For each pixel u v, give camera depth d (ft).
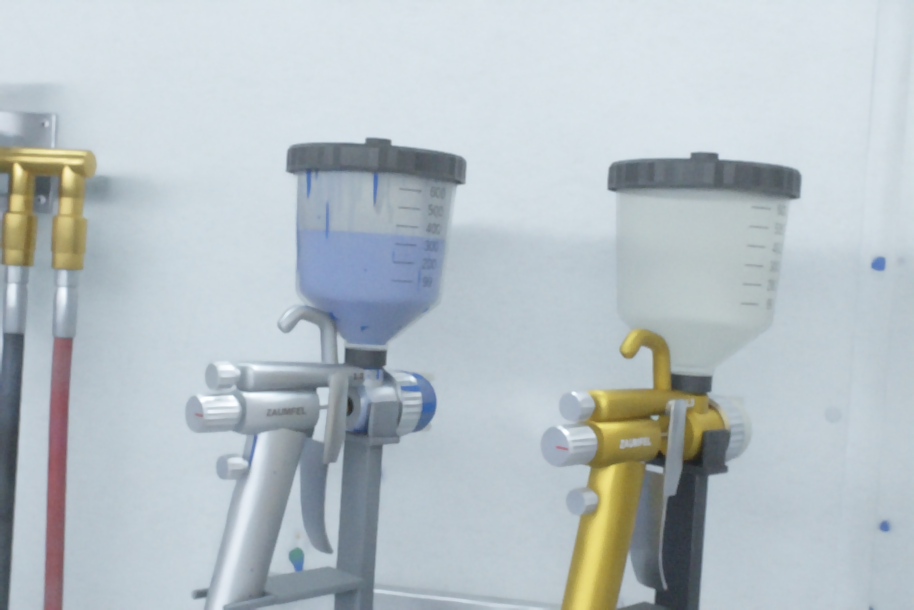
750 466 2.598
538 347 2.677
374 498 2.157
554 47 2.659
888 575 2.550
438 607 2.616
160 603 2.853
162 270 2.837
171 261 2.832
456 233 2.707
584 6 2.645
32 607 2.914
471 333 2.704
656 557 1.978
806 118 2.564
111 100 2.853
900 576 2.546
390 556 2.748
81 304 2.876
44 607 2.686
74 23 2.866
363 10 2.736
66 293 2.653
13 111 2.887
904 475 2.540
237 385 1.973
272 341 2.790
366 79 2.738
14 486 2.707
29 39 2.888
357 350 2.128
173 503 2.842
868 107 2.540
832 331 2.562
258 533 1.972
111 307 2.862
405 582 2.743
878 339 2.529
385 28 2.728
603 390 1.878
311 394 2.041
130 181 2.847
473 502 2.711
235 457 1.959
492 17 2.683
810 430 2.574
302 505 2.118
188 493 2.835
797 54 2.565
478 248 2.698
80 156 2.635
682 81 2.610
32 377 2.903
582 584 1.860
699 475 2.037
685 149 2.611
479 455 2.706
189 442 2.832
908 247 2.531
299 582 2.082
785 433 2.583
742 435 2.084
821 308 2.565
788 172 1.930
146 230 2.842
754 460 2.596
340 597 2.186
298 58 2.767
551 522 2.679
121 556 2.869
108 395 2.868
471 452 2.709
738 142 2.590
